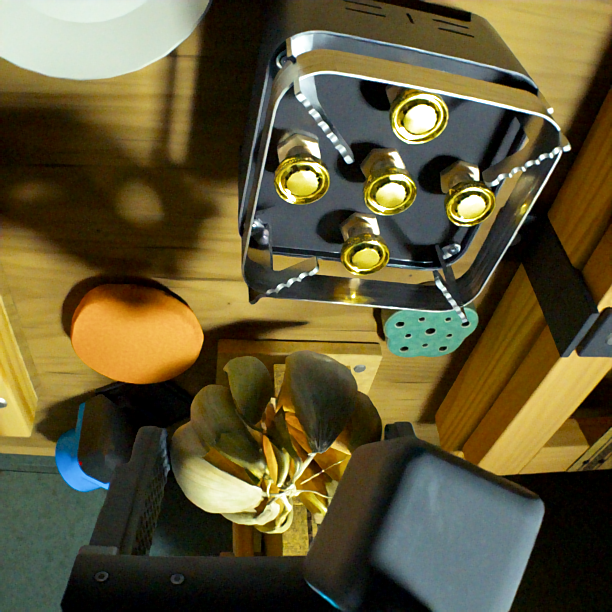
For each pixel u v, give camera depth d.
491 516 0.073
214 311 0.410
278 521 0.238
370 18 0.224
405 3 0.257
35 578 0.490
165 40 0.242
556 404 0.391
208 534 0.547
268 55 0.218
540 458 0.456
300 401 0.225
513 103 0.205
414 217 0.285
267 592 0.147
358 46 0.216
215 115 0.295
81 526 0.530
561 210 0.342
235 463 0.223
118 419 0.453
